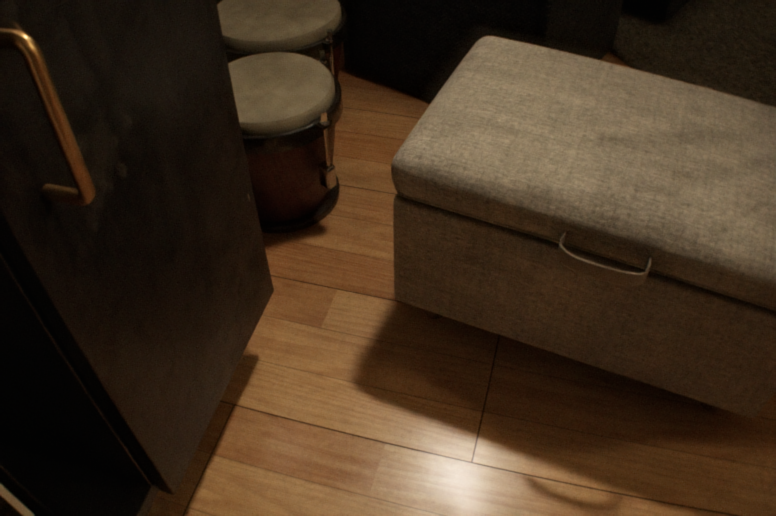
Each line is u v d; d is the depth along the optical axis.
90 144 0.376
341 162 1.016
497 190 0.591
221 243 0.580
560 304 0.657
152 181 0.451
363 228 0.920
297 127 0.792
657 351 0.644
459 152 0.613
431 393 0.744
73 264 0.382
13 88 0.305
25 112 0.317
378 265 0.874
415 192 0.628
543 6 0.872
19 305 0.380
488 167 0.598
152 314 0.486
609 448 0.691
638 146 0.612
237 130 0.566
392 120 1.086
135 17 0.389
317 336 0.800
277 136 0.781
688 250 0.541
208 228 0.550
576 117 0.645
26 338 0.412
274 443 0.706
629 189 0.573
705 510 0.638
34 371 0.451
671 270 0.558
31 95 0.318
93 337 0.416
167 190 0.473
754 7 1.367
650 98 0.669
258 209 0.898
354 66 1.162
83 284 0.396
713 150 0.611
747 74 1.173
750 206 0.557
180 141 0.477
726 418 0.708
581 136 0.623
